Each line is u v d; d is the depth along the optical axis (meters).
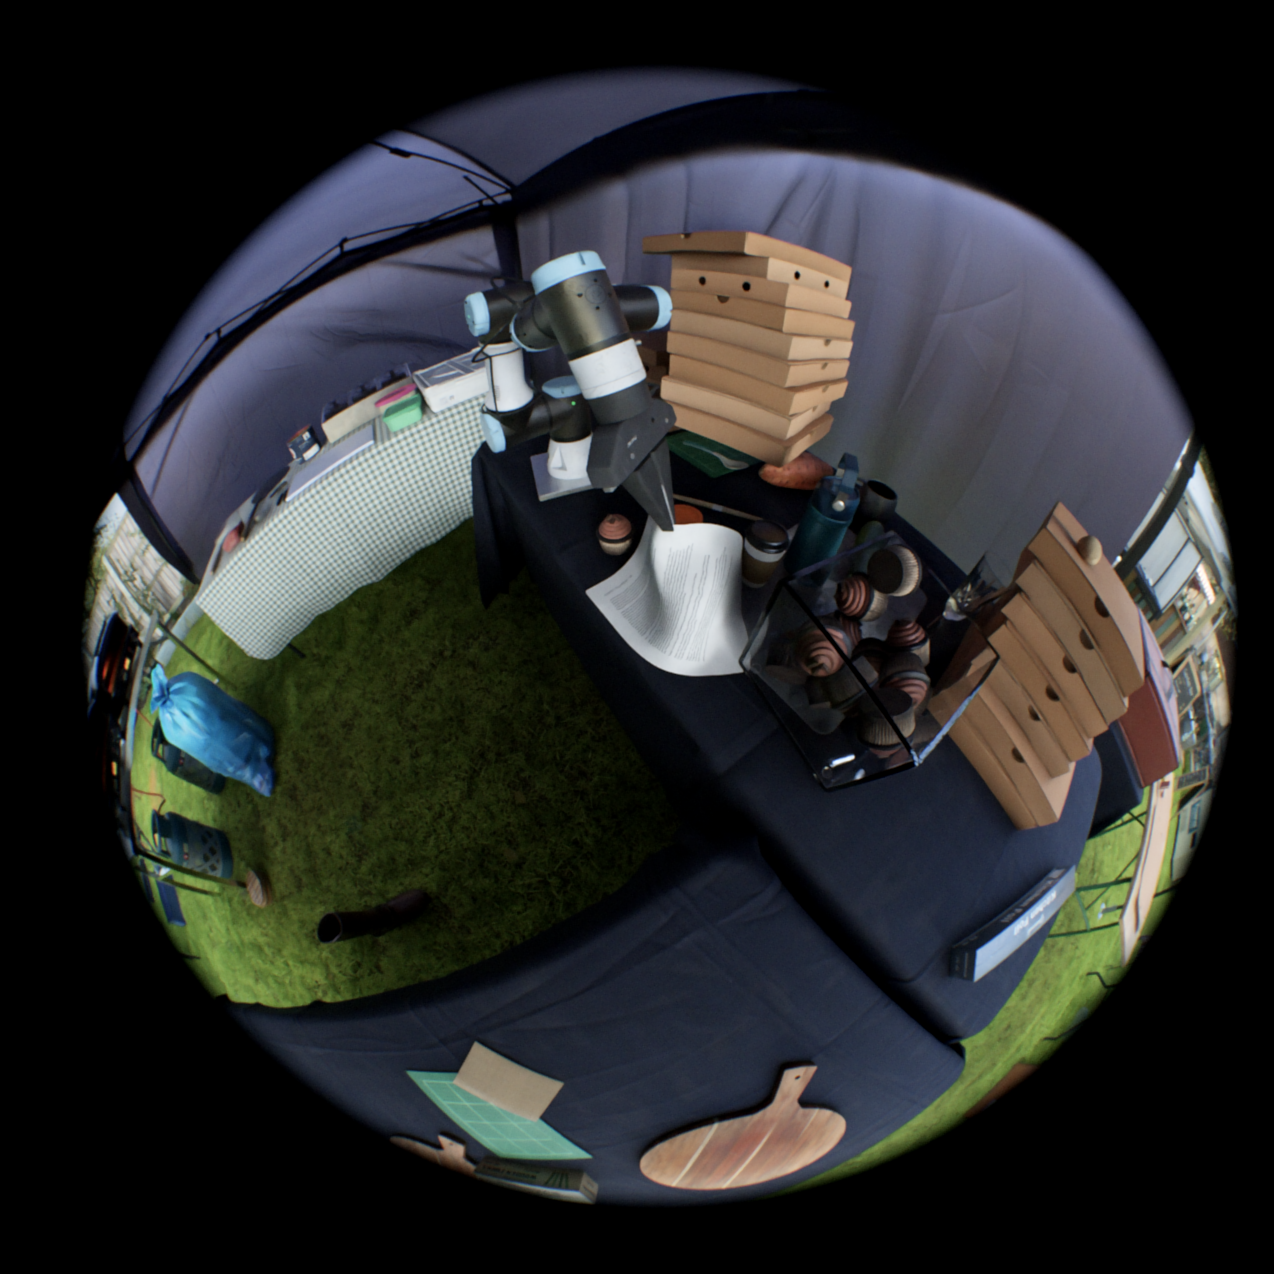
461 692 1.219
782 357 0.418
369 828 0.895
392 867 0.829
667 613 0.476
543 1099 0.138
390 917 0.666
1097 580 0.209
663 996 0.258
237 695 1.061
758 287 0.368
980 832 0.337
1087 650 0.217
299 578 0.981
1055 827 0.305
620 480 0.296
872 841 0.355
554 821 0.987
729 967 0.279
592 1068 0.188
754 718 0.448
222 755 0.628
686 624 0.460
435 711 1.163
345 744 1.054
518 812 1.004
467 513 1.453
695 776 0.515
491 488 1.034
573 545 0.608
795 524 0.661
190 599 1.203
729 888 0.334
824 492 0.415
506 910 0.829
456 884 0.851
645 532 0.541
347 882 0.753
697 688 0.470
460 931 0.758
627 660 0.569
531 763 1.098
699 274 0.409
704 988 0.264
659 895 0.330
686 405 0.568
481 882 0.858
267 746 0.906
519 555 1.396
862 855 0.346
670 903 0.324
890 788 0.391
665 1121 0.125
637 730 0.801
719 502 0.685
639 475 0.325
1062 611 0.246
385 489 1.075
